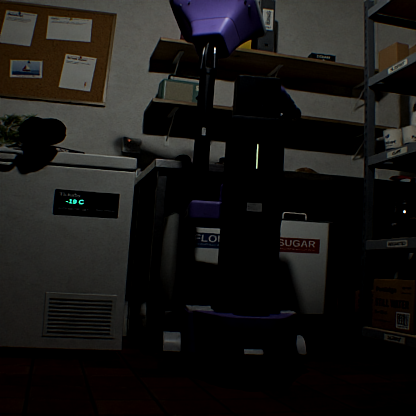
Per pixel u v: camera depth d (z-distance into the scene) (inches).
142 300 107.66
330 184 97.50
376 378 71.43
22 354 77.65
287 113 92.53
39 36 108.64
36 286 77.46
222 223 71.70
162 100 103.72
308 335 91.71
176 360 72.81
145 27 114.91
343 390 63.46
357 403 56.89
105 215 80.94
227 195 70.02
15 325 76.04
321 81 121.94
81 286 79.02
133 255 106.33
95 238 80.39
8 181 78.33
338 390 63.41
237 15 78.79
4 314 75.86
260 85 73.15
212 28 78.07
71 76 109.20
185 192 112.53
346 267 95.25
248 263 68.97
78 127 108.85
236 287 68.39
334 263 118.60
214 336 69.08
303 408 54.27
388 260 116.39
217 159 115.08
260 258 69.22
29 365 69.73
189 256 89.57
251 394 60.05
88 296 78.96
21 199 78.48
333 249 118.95
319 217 119.08
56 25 109.72
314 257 94.86
